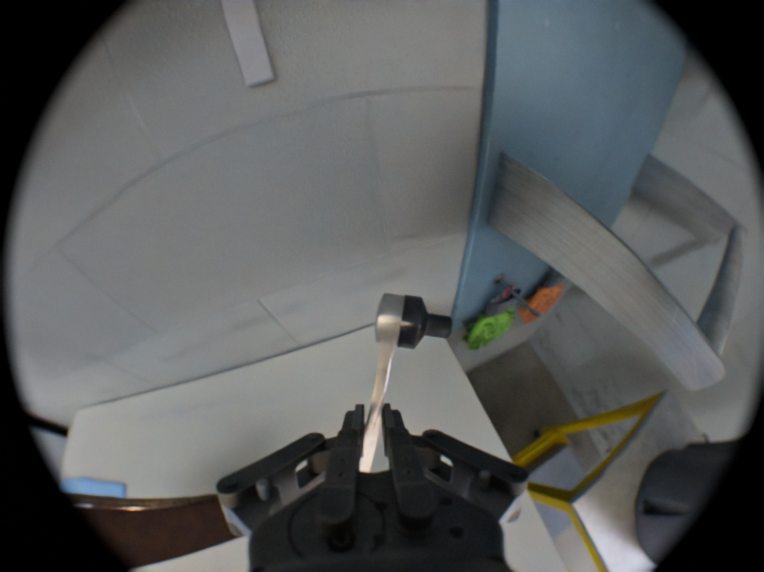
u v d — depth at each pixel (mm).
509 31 121
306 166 189
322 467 90
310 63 125
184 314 248
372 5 102
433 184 251
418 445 99
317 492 60
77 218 105
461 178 256
